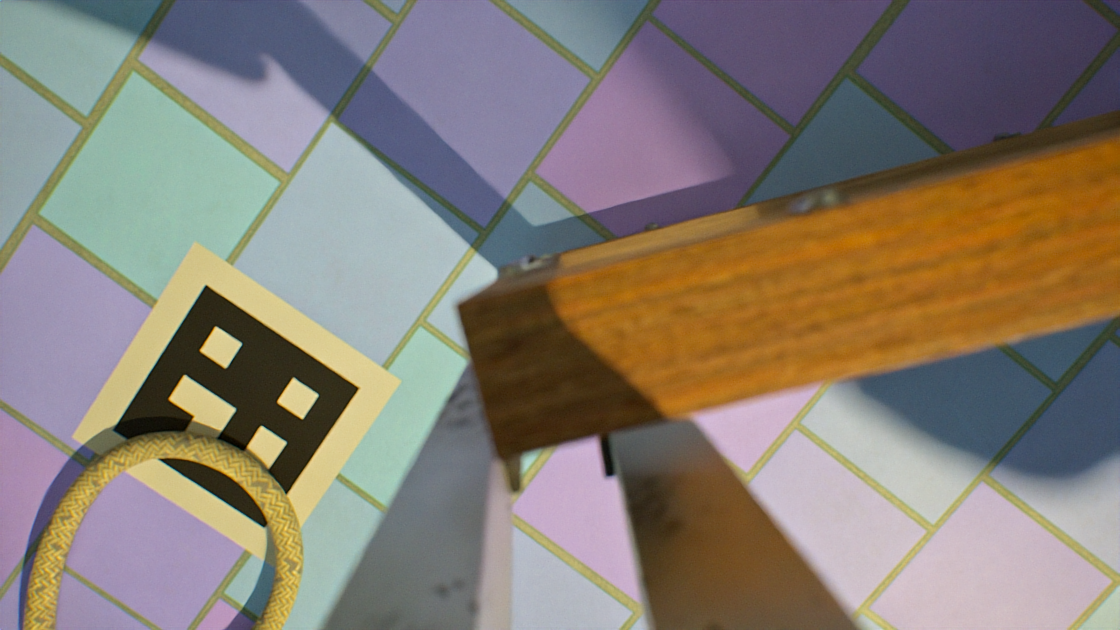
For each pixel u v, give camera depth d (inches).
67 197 9.37
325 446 9.77
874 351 3.03
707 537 2.90
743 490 3.13
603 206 9.28
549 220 9.31
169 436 9.46
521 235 9.34
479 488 3.49
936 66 8.98
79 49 9.11
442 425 4.16
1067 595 9.90
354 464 9.81
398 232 9.36
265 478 9.54
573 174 9.23
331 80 9.11
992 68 8.97
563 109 9.12
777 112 9.08
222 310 9.53
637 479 3.34
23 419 9.79
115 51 9.11
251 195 9.33
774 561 2.71
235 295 9.50
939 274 2.98
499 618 3.19
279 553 9.60
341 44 9.05
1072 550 9.81
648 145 9.16
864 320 3.01
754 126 9.11
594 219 9.30
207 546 10.00
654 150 9.17
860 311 3.01
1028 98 9.01
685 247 2.98
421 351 9.58
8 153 9.30
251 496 9.88
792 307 3.01
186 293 9.51
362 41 9.04
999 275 2.98
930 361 9.49
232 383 9.66
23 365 9.69
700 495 3.15
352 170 9.26
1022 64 8.96
